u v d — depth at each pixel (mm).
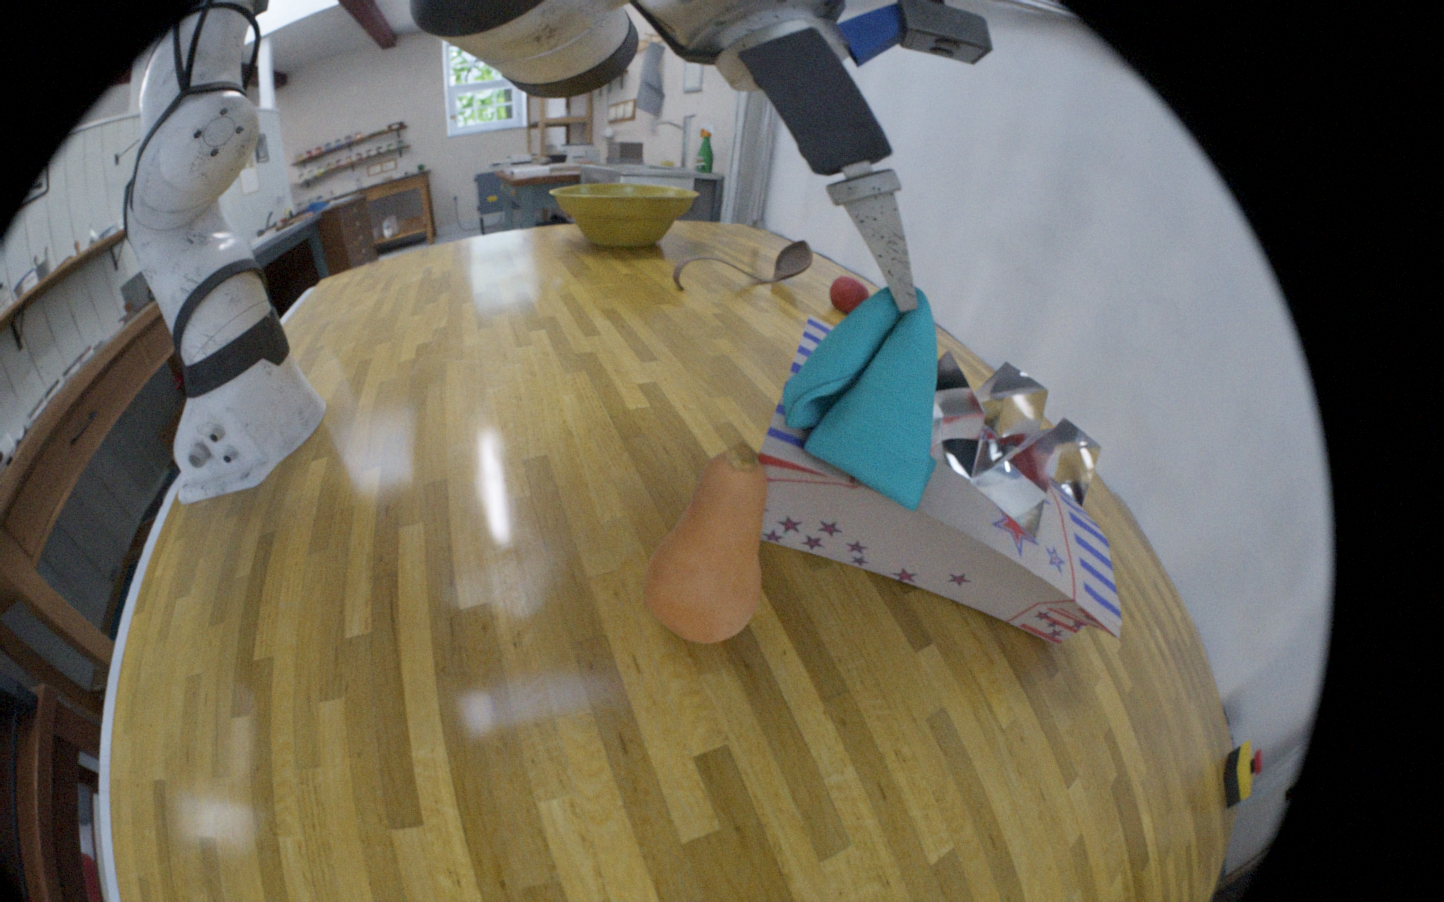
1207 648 212
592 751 214
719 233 933
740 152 1040
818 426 213
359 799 185
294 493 321
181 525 297
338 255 1961
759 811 195
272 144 1374
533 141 3327
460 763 205
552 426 371
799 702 231
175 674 206
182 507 312
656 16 65
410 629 250
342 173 2771
